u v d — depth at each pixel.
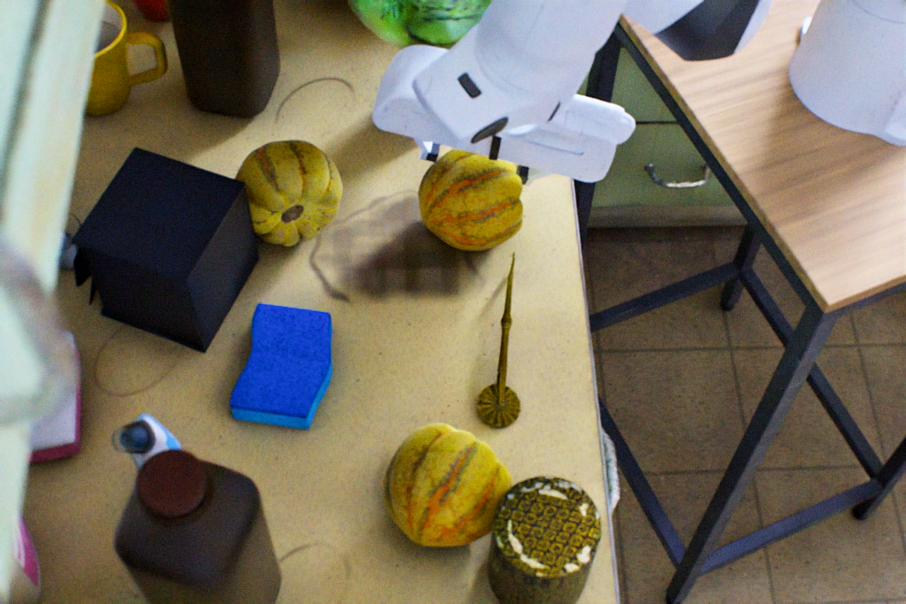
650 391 2.051
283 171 1.028
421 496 0.887
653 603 1.853
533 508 0.865
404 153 1.158
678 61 1.283
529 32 0.819
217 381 1.023
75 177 1.137
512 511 0.864
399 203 1.125
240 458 0.986
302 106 1.188
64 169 0.463
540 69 0.856
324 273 1.083
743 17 0.842
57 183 0.454
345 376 1.028
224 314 1.051
